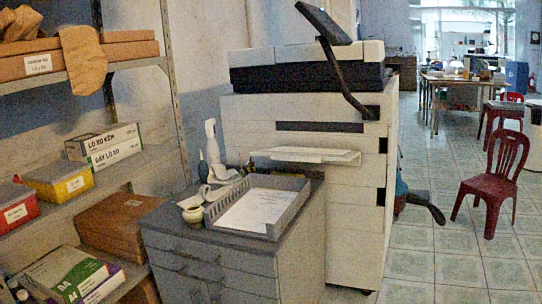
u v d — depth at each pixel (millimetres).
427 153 3452
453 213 2085
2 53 677
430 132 4230
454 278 1556
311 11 888
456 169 2945
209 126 1400
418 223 2137
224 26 2546
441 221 2023
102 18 1485
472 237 1875
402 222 2179
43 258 1203
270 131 1419
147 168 1220
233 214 1092
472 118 4824
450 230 1995
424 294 1490
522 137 1816
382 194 1538
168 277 1156
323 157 1065
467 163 3057
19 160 1159
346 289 1620
